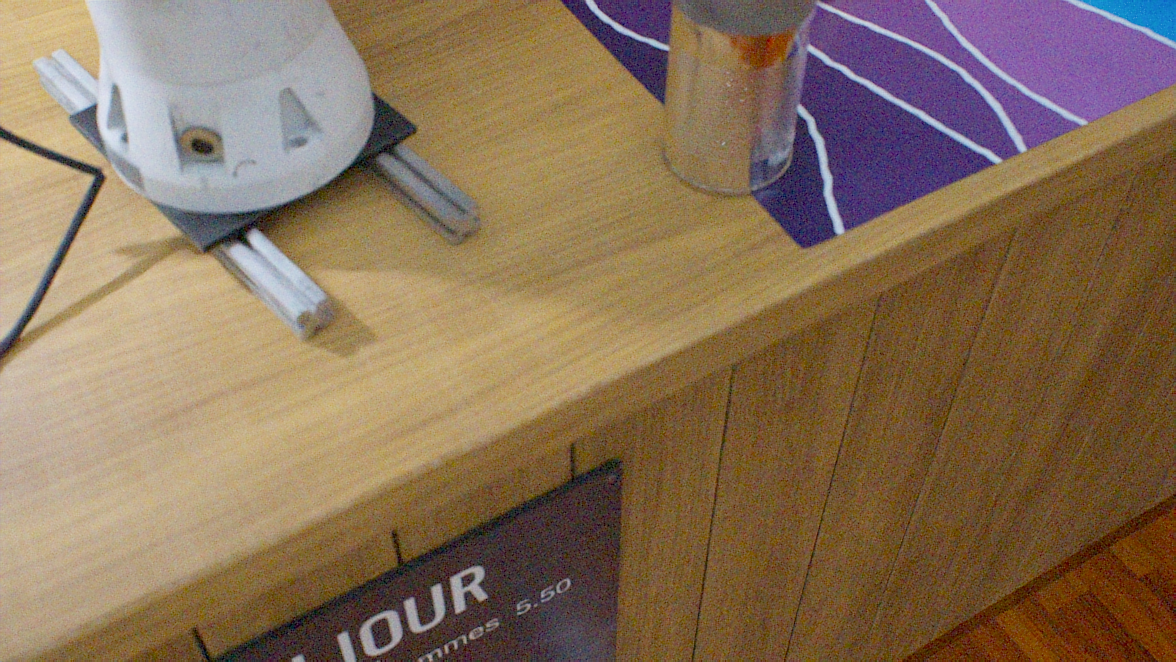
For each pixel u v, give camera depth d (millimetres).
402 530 712
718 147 702
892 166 743
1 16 836
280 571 603
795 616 1154
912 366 923
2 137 665
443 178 708
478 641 837
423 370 647
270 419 627
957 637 1543
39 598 564
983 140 758
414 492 617
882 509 1086
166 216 685
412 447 616
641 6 843
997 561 1374
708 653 1099
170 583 569
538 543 790
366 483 603
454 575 762
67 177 738
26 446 617
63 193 729
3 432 622
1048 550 1451
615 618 928
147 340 659
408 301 677
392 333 663
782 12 659
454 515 731
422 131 764
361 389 639
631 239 706
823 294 698
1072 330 1039
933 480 1104
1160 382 1251
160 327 665
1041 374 1069
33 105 779
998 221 749
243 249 673
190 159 673
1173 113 776
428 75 798
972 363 977
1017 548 1380
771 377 821
